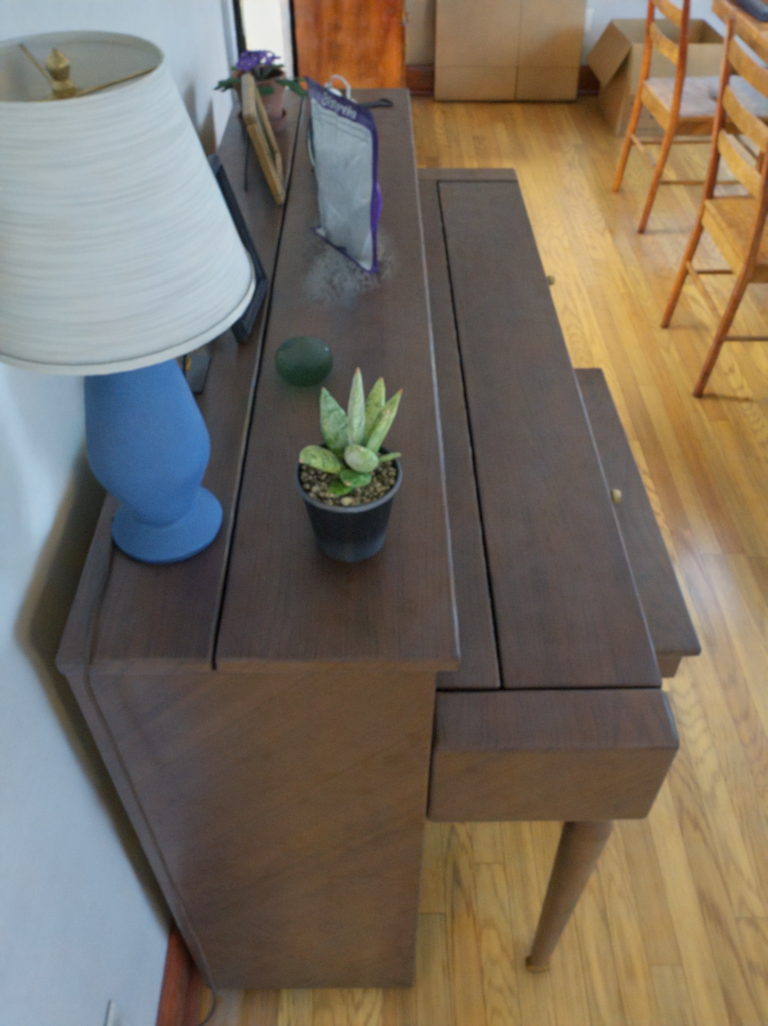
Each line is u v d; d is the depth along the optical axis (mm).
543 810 980
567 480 1178
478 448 1226
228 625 790
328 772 915
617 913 1528
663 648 1345
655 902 1541
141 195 574
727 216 2478
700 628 1982
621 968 1462
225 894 1138
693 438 2468
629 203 3550
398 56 3369
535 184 3678
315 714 837
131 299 599
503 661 965
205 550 857
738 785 1703
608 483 1615
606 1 4173
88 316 596
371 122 1104
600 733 897
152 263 596
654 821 1651
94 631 786
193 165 608
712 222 2526
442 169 1900
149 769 908
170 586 824
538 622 1004
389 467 820
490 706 921
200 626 790
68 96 583
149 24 1289
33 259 575
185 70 1538
